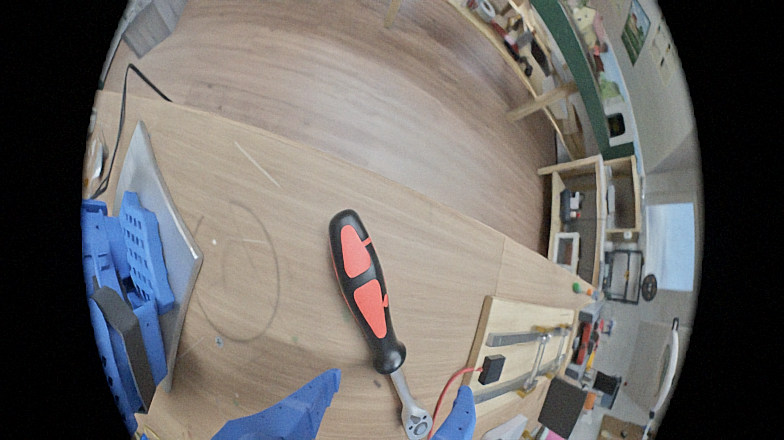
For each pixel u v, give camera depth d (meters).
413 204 0.138
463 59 1.206
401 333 0.134
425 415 0.117
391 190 0.133
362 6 0.929
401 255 0.134
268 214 0.103
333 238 0.097
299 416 0.052
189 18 0.435
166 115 0.063
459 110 1.161
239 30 0.648
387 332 0.105
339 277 0.097
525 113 1.169
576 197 1.197
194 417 0.059
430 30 1.106
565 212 1.298
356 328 0.122
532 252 0.199
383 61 0.975
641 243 0.591
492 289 0.169
